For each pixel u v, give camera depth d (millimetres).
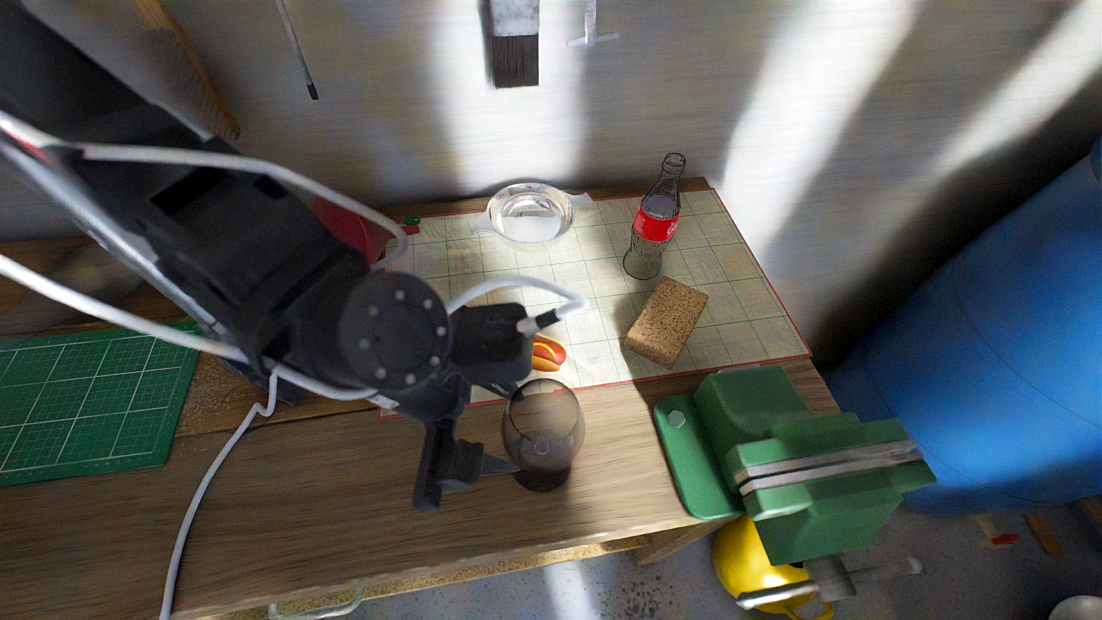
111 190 218
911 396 922
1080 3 618
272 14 473
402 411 313
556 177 707
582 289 594
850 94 674
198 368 517
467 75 557
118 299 569
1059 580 1184
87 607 386
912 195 890
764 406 425
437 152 637
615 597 1138
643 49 568
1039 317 697
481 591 1139
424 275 602
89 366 511
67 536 416
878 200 885
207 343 238
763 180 788
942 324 849
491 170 676
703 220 675
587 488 452
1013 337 732
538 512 438
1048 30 643
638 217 533
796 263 1016
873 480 338
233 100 535
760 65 612
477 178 684
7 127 197
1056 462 768
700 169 744
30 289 575
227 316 233
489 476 456
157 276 346
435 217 665
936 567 1194
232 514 430
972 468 878
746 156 738
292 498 440
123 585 395
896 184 856
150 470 451
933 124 750
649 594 1144
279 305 240
